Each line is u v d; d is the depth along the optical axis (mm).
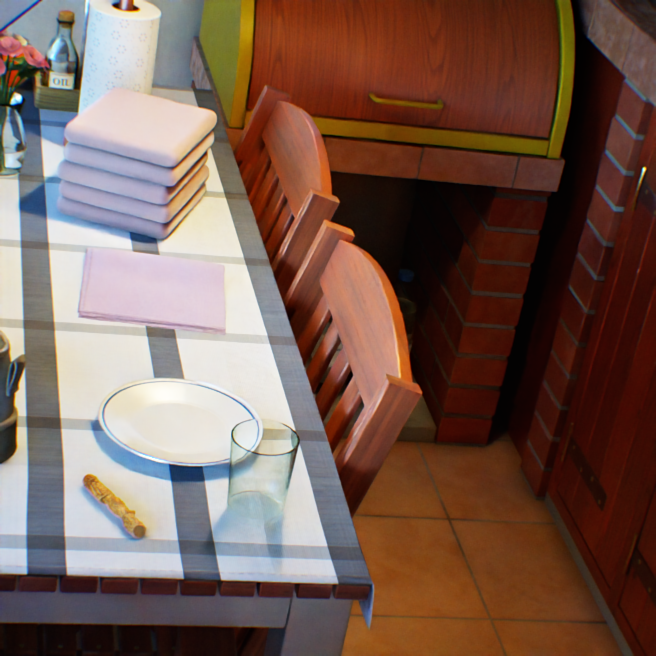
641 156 3061
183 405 1976
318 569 1733
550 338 3445
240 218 2521
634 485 2996
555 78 3205
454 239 3518
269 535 1773
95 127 2354
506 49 3183
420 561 3154
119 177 2361
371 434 1934
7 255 2270
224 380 2060
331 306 2236
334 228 2288
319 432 1985
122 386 1972
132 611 1722
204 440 1912
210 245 2414
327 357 2206
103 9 2536
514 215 3317
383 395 1911
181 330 2160
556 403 3346
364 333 2093
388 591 3050
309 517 1818
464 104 3172
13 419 1798
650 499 2931
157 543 1726
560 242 3427
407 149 3180
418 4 3163
